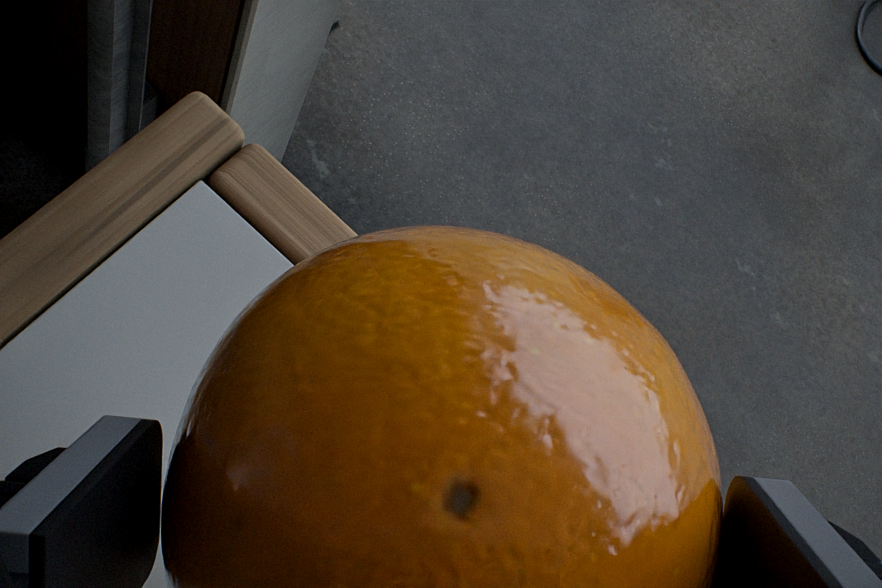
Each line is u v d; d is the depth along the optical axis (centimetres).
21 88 108.4
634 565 10.2
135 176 22.9
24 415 20.2
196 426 11.5
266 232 23.7
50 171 109.9
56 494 9.7
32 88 106.4
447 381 10.1
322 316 11.0
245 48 74.5
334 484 9.8
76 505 9.5
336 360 10.4
